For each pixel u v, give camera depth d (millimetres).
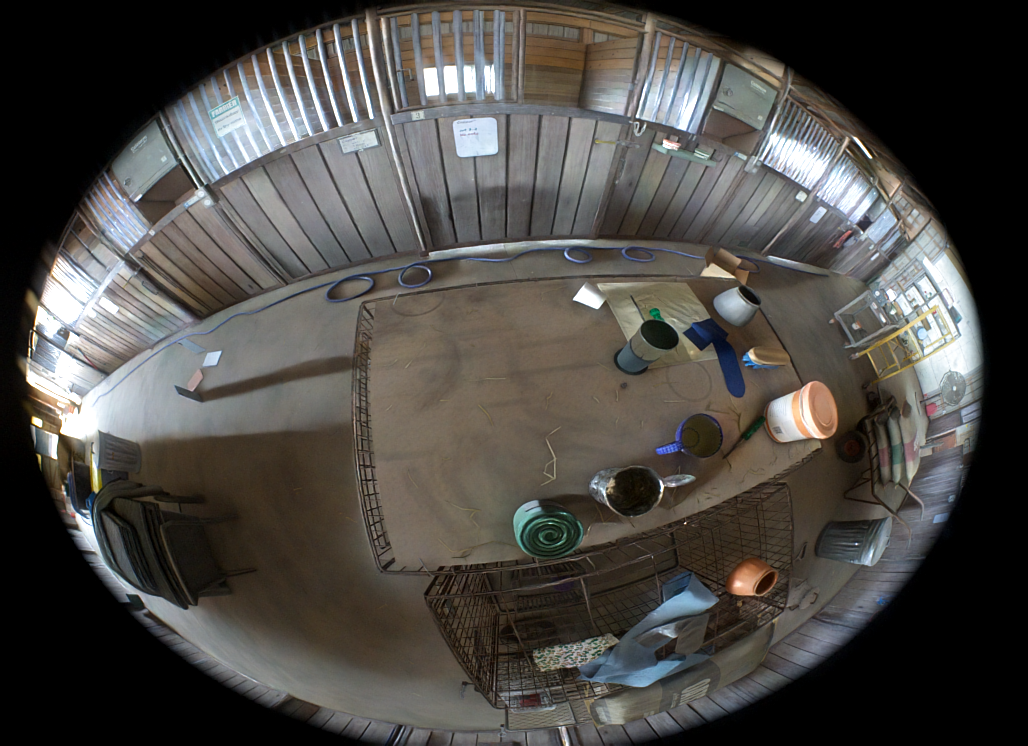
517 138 933
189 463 1056
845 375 1393
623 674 209
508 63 1229
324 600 785
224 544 838
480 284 652
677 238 1929
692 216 1635
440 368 535
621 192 1425
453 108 680
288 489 1078
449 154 993
